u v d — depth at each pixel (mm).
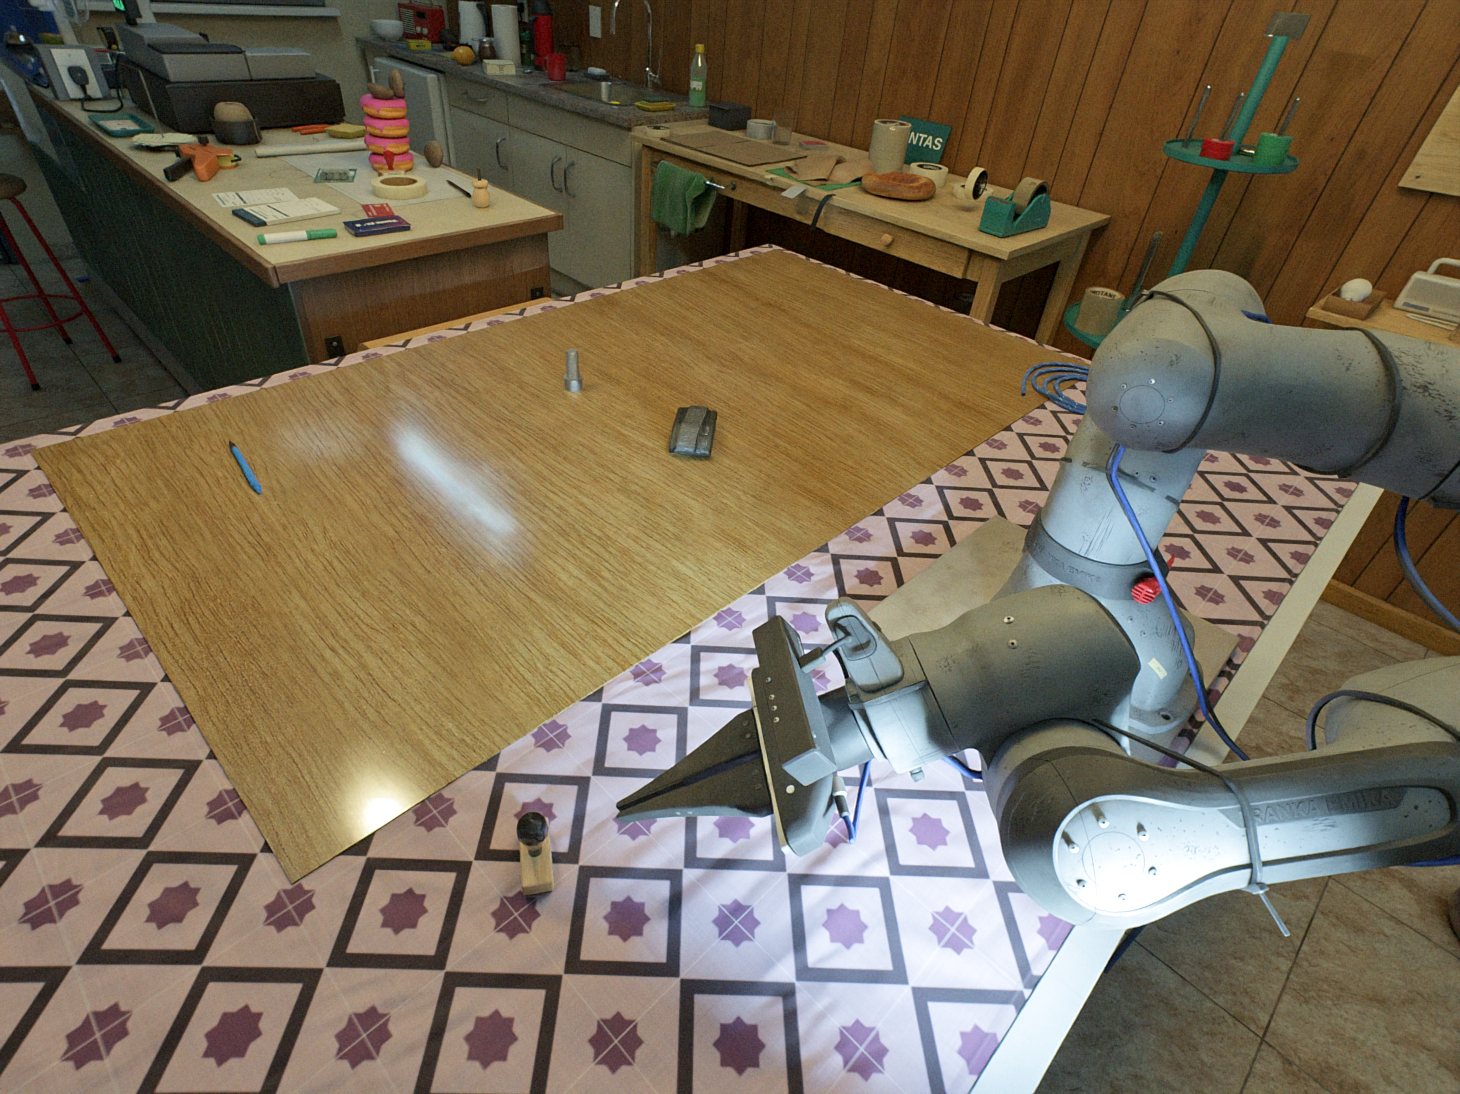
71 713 724
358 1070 519
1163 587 714
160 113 2096
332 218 1605
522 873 612
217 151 1828
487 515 998
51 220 3603
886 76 2653
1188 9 2017
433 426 1160
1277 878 430
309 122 2216
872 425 1252
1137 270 2329
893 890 642
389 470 1063
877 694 534
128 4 2059
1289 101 1949
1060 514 765
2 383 2769
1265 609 960
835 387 1349
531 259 1763
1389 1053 1351
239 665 778
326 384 1239
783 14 2841
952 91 2514
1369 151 1882
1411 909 1559
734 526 1015
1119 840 423
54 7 2409
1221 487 1180
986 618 536
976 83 2452
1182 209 2189
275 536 938
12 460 1027
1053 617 516
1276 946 1477
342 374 1269
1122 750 493
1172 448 615
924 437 1233
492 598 879
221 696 746
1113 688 521
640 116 2886
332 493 1013
